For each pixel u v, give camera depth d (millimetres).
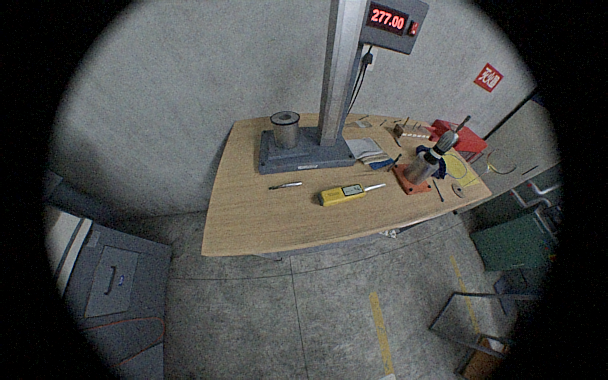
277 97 488
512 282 663
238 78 389
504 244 673
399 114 607
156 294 652
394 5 107
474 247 983
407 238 1093
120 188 665
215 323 717
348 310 807
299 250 889
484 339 466
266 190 338
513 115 474
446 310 712
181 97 379
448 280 847
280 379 539
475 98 461
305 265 992
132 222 1084
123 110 313
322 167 373
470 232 1083
